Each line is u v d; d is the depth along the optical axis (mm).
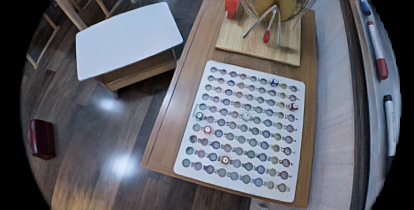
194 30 557
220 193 1100
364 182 247
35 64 1400
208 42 538
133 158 1170
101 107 1299
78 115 1273
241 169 395
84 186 1091
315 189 413
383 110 220
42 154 1017
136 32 1080
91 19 1639
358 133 297
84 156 1164
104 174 1126
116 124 1253
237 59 517
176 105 463
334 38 488
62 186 1080
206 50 527
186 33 1558
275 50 514
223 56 520
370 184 184
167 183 1117
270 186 388
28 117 1256
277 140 419
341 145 364
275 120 437
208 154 406
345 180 319
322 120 470
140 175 1131
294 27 550
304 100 472
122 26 1101
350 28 377
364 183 246
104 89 1354
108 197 1074
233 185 382
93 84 1369
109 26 1103
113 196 1077
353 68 350
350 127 348
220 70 487
